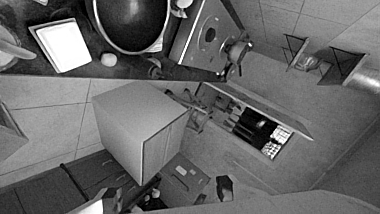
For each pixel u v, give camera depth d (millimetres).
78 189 1485
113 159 1933
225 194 118
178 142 1904
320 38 993
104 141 1853
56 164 1601
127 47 505
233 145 3276
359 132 2305
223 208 79
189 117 2543
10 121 676
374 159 1974
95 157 1856
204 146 3623
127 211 1530
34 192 1320
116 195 115
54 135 1428
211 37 833
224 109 5385
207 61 1015
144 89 1794
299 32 1048
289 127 1957
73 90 1360
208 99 4728
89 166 1725
